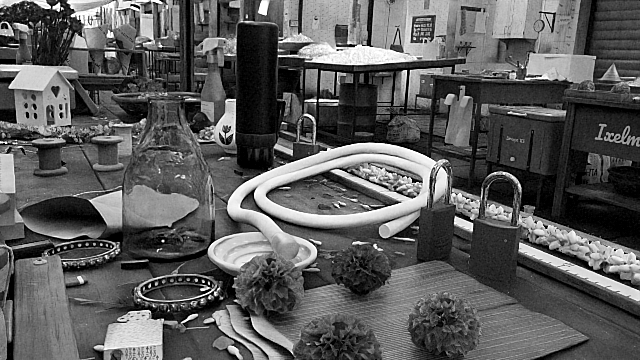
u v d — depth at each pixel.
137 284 0.468
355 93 5.291
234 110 1.039
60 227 0.598
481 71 8.204
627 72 4.478
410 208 0.630
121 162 0.950
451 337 0.351
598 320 0.441
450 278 0.485
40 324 0.269
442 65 5.706
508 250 0.500
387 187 0.805
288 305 0.406
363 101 5.688
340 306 0.434
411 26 10.457
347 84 5.700
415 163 0.783
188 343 0.377
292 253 0.484
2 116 1.448
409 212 0.632
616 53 4.549
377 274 0.447
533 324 0.417
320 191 0.814
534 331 0.406
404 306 0.441
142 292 0.444
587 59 4.438
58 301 0.294
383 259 0.449
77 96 1.525
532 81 4.067
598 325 0.433
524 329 0.408
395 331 0.398
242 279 0.402
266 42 0.895
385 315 0.424
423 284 0.475
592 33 4.728
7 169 0.580
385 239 0.613
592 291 0.485
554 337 0.402
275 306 0.396
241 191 0.727
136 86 2.217
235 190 0.732
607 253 0.508
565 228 0.595
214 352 0.369
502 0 8.092
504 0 8.059
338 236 0.616
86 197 0.725
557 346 0.391
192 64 1.870
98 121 1.438
